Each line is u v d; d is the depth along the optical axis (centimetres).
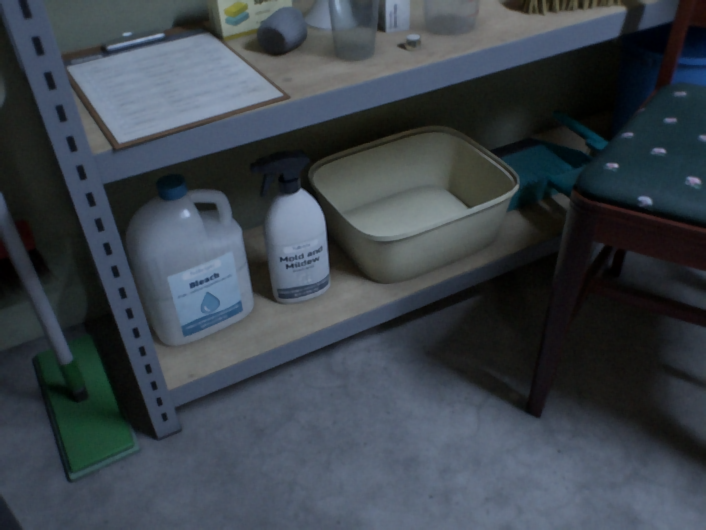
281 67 97.3
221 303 114.2
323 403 117.8
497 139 161.4
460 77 100.7
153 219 102.8
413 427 113.4
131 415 117.4
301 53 100.8
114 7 105.9
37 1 69.3
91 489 106.9
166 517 102.8
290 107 90.0
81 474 107.8
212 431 114.3
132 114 87.2
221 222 112.0
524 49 103.5
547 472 106.2
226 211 110.8
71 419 114.8
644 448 108.9
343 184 139.2
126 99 90.5
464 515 101.3
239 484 106.5
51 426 116.3
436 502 103.0
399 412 115.8
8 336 129.2
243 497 104.8
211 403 118.7
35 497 106.2
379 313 122.0
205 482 107.0
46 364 124.4
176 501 104.7
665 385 118.2
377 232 136.6
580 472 106.0
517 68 151.9
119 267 91.0
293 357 117.7
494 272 131.3
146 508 104.0
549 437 111.0
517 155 156.5
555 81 159.8
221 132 87.3
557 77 159.4
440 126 142.5
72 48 106.3
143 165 84.8
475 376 121.2
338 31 106.6
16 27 69.7
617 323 129.8
